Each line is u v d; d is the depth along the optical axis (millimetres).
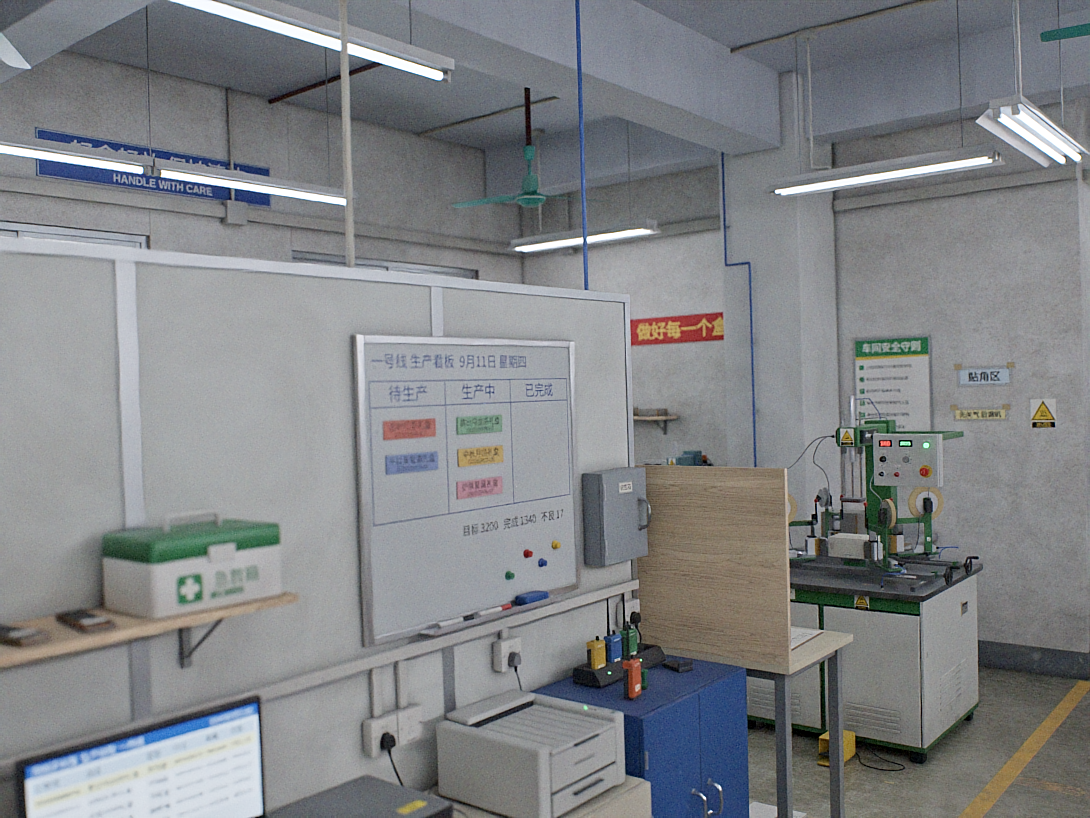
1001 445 6027
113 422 2072
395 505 2651
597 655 3101
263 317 2360
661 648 3534
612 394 3442
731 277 6530
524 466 3056
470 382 2878
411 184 7421
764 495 3261
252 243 6354
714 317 7242
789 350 6290
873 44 5780
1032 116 4263
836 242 6646
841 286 6634
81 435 2019
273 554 2095
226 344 2282
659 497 3519
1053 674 5878
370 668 2569
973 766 4545
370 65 5799
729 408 6572
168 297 2172
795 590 4952
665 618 3519
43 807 1771
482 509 2909
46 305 1967
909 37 5673
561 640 3210
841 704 3616
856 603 4754
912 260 6331
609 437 3425
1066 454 5799
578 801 2546
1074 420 5765
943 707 4746
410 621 2686
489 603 2927
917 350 6323
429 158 7567
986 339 6062
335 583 2514
